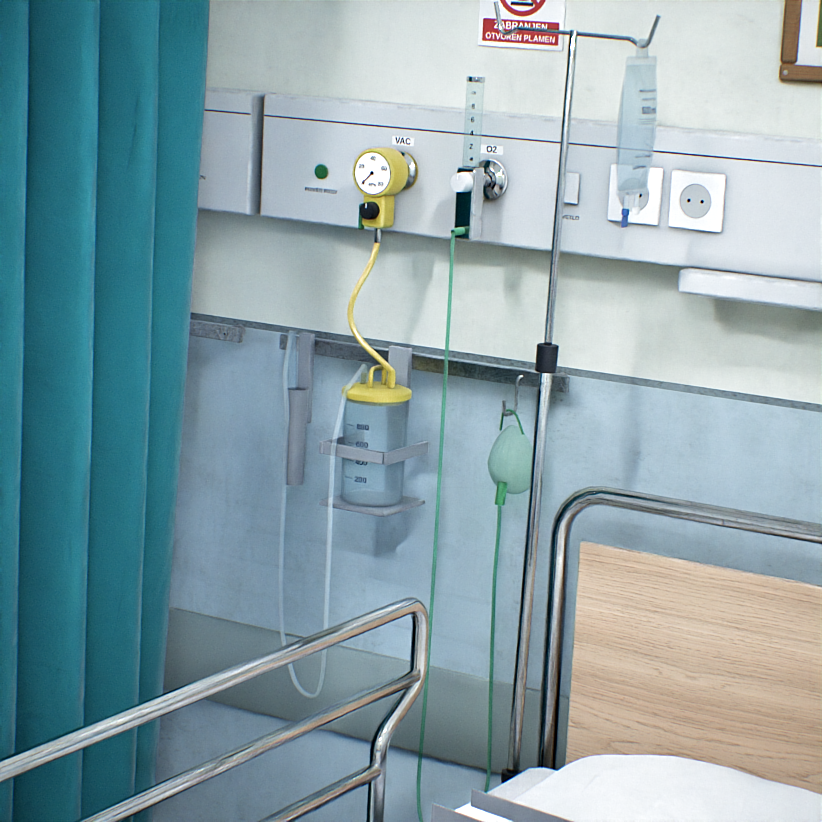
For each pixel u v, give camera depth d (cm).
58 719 326.4
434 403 371.0
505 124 348.7
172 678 404.2
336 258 376.8
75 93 310.0
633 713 341.6
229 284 388.7
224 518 396.1
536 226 348.4
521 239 350.1
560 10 349.0
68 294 315.1
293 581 390.4
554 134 344.7
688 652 335.5
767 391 340.8
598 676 343.8
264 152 372.2
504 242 351.7
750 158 329.0
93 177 312.5
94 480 332.9
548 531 363.4
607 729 344.3
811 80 329.0
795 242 327.3
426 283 368.6
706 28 337.8
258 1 377.7
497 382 364.4
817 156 323.8
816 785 327.9
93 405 331.0
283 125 369.6
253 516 392.9
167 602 352.1
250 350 388.3
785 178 326.7
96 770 341.3
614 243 342.1
